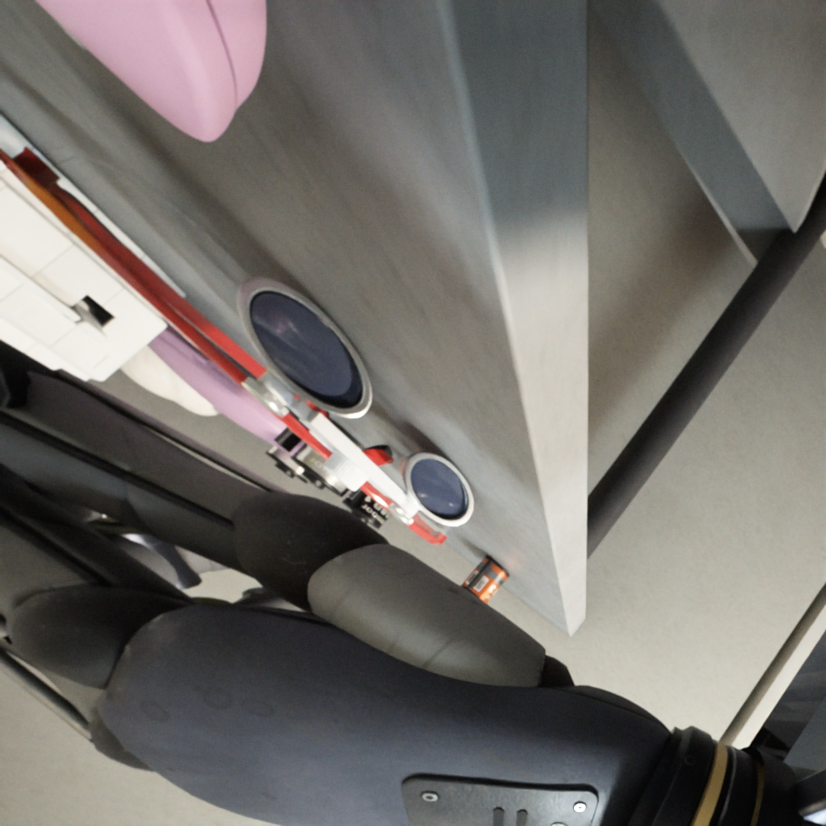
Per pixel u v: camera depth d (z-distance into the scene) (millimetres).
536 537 190
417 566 64
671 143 450
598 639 456
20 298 174
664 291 456
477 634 63
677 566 484
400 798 63
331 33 62
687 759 75
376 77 63
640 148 439
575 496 172
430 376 122
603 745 71
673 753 79
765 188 388
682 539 484
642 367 453
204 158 105
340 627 57
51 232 173
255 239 121
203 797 62
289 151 85
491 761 62
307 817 66
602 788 73
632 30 369
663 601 481
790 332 513
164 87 57
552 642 439
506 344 89
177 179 122
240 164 98
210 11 53
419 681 58
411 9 54
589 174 424
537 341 94
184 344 227
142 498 51
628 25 369
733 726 568
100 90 110
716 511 497
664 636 484
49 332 182
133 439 52
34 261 173
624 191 436
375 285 102
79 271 180
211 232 135
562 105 70
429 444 172
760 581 526
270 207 104
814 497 545
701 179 410
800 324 517
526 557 236
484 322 88
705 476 488
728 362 398
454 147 63
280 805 62
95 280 183
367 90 65
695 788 72
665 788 71
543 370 102
